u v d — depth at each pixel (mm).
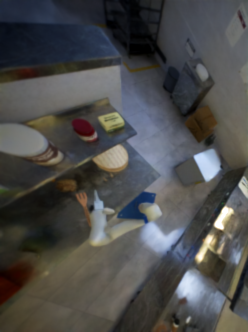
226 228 1856
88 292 1445
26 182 511
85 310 1413
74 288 1381
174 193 2279
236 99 2087
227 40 1631
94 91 616
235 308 1108
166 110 2378
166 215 2136
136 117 2014
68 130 607
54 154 515
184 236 2059
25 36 385
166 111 2376
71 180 874
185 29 1799
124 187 1096
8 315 1115
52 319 1263
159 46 2178
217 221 1758
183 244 1899
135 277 1750
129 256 1735
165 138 2296
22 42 380
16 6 1357
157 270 1769
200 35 1751
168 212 2165
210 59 1889
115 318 1566
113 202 1034
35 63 391
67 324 1320
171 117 2430
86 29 486
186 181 2210
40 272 764
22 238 738
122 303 1627
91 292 1460
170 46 2077
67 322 1321
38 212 786
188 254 1620
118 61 566
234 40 1590
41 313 1226
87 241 1489
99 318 1476
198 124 2442
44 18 1483
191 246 1646
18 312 1148
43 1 1494
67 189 858
